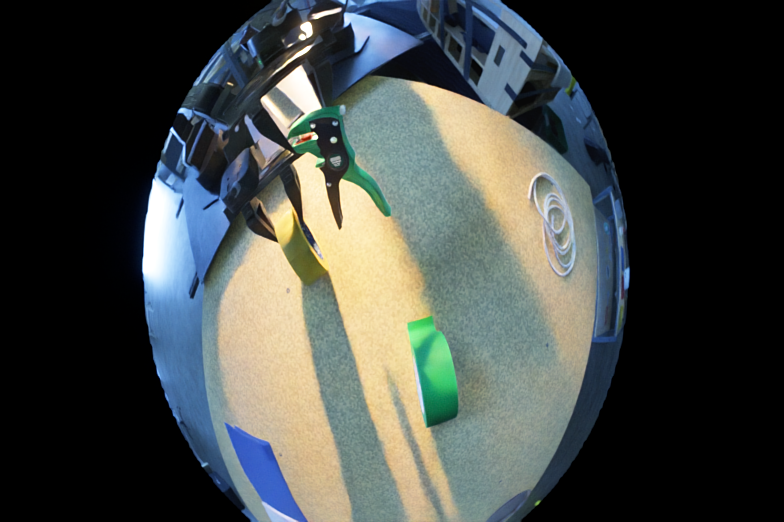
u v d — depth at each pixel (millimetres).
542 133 1430
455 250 420
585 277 408
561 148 1337
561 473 959
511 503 333
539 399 385
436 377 285
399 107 452
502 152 440
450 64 996
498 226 424
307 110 428
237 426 387
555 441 360
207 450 1148
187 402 1218
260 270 422
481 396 393
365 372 402
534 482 341
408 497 369
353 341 408
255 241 428
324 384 401
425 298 413
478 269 416
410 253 421
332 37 177
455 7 679
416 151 440
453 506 360
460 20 738
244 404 394
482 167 436
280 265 423
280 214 432
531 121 893
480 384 396
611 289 752
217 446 1183
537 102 837
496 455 375
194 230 410
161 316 1319
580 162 1415
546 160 440
